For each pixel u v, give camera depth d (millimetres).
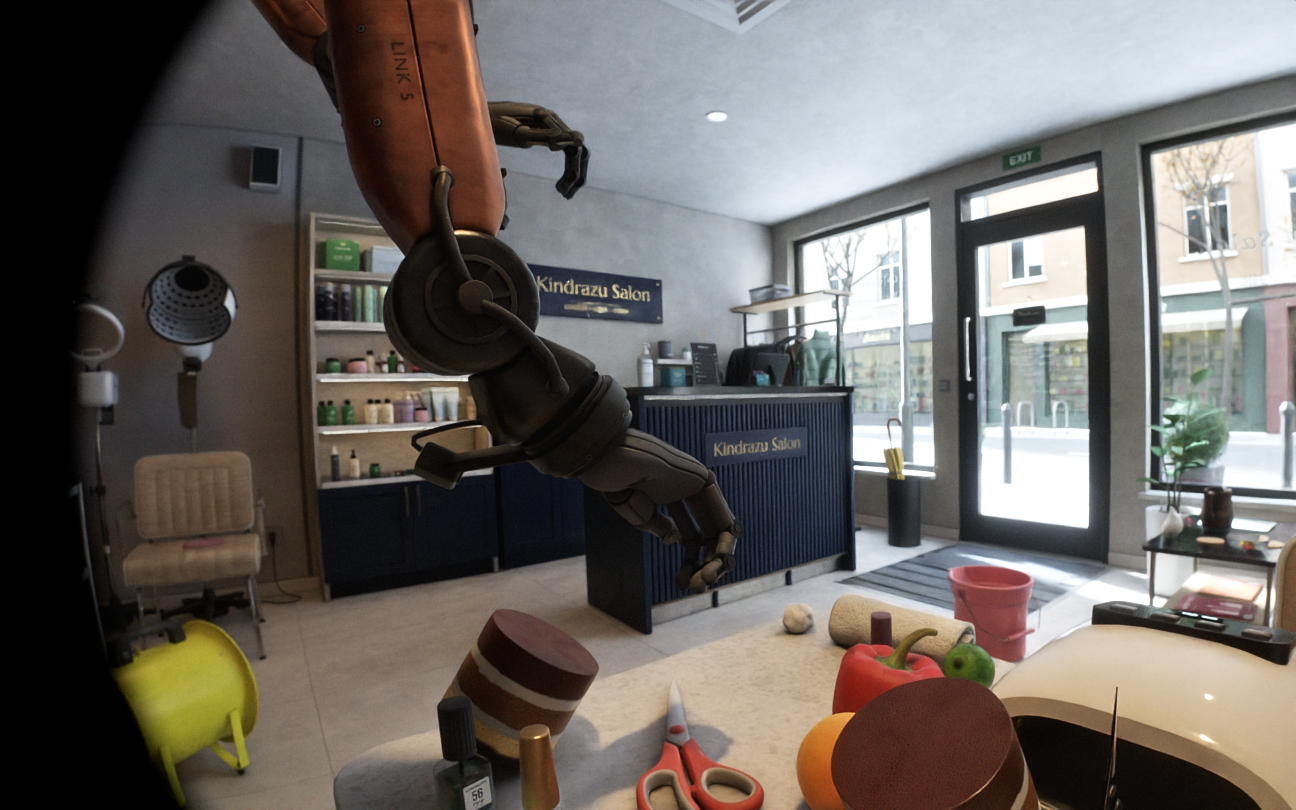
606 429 323
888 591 3166
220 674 1455
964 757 250
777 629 666
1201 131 3059
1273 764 255
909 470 4634
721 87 3005
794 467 3277
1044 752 395
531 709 384
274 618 2761
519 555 3803
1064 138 3557
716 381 2942
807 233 5213
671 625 2766
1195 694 300
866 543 4242
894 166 4134
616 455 337
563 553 3997
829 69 2851
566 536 3959
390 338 305
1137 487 3360
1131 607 402
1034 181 3829
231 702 1463
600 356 4443
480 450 353
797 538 3299
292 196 3136
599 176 4173
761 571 3129
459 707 341
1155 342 3328
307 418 3232
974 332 4111
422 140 266
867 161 4039
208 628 1531
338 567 3079
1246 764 259
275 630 2603
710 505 398
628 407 345
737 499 3018
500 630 393
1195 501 3069
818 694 515
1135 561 3366
